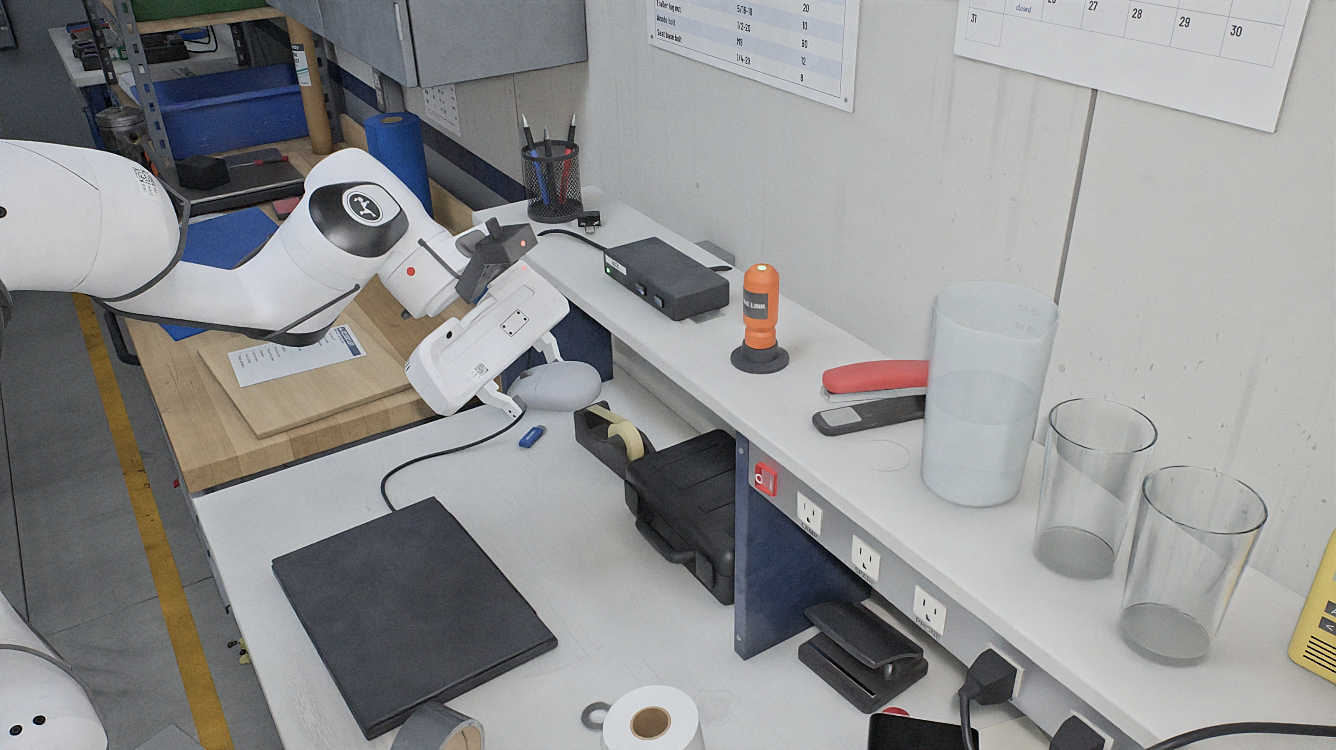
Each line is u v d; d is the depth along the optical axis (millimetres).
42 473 3123
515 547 1373
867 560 897
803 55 1183
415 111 2458
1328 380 778
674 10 1383
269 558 1365
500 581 1277
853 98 1133
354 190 977
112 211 754
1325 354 774
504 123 2009
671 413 1654
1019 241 994
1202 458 890
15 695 757
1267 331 808
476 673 1148
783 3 1187
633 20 1486
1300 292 777
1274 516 848
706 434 1446
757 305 1057
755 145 1319
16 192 702
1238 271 814
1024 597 781
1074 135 907
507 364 1068
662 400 1678
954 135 1026
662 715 985
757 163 1327
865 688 1122
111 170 766
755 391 1052
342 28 1701
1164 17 801
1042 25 898
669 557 1282
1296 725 654
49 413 3426
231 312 954
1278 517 845
